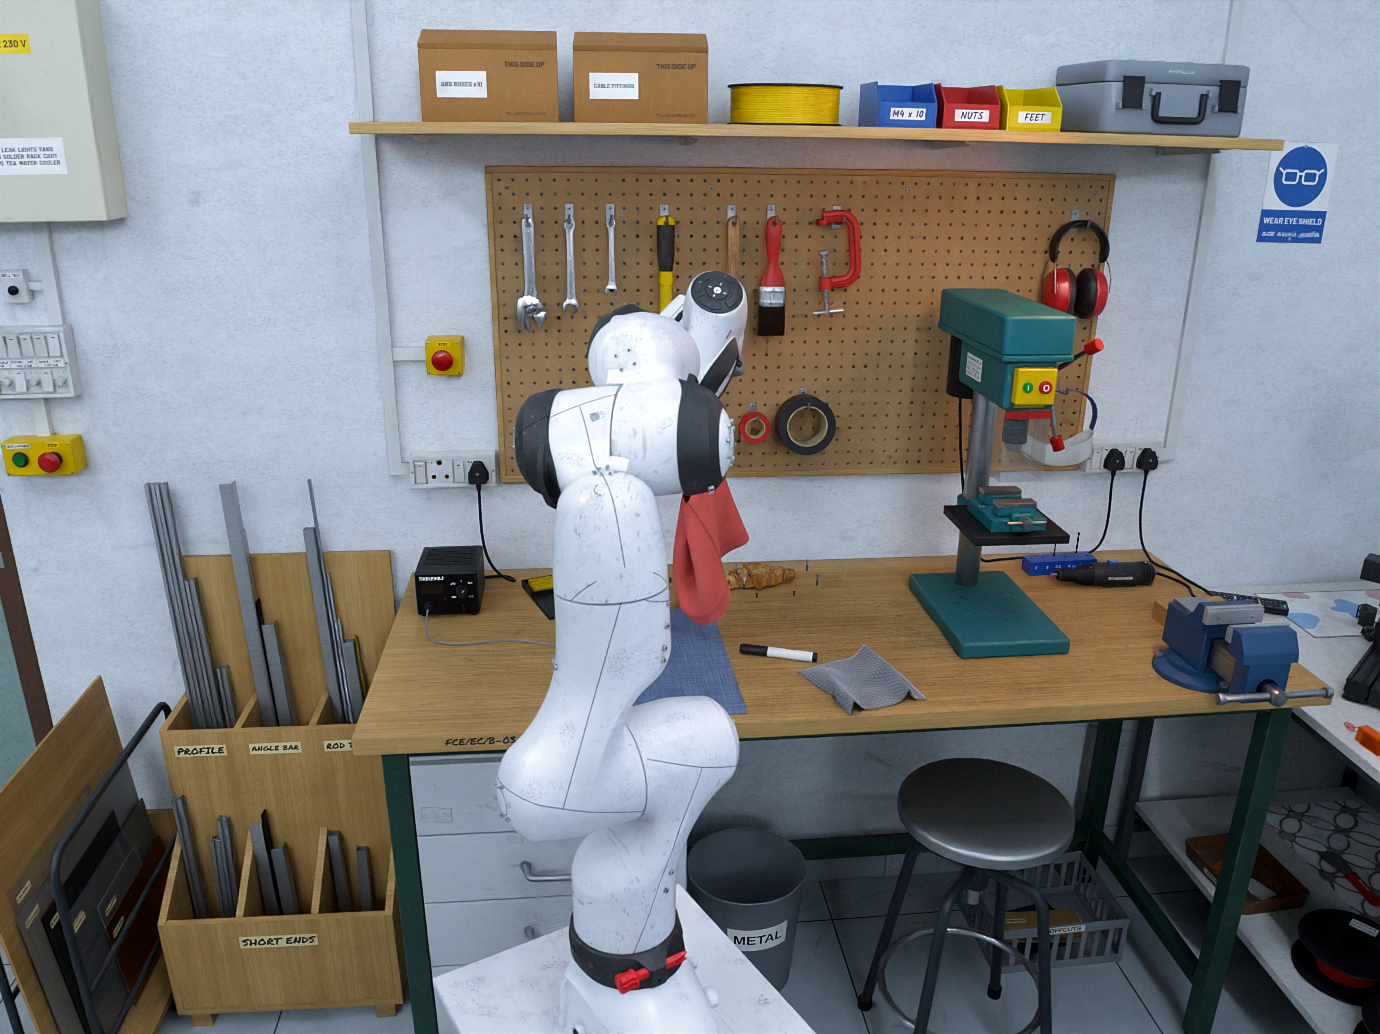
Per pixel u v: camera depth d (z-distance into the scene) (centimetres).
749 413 210.5
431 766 164.6
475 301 202.1
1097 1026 214.3
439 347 199.0
